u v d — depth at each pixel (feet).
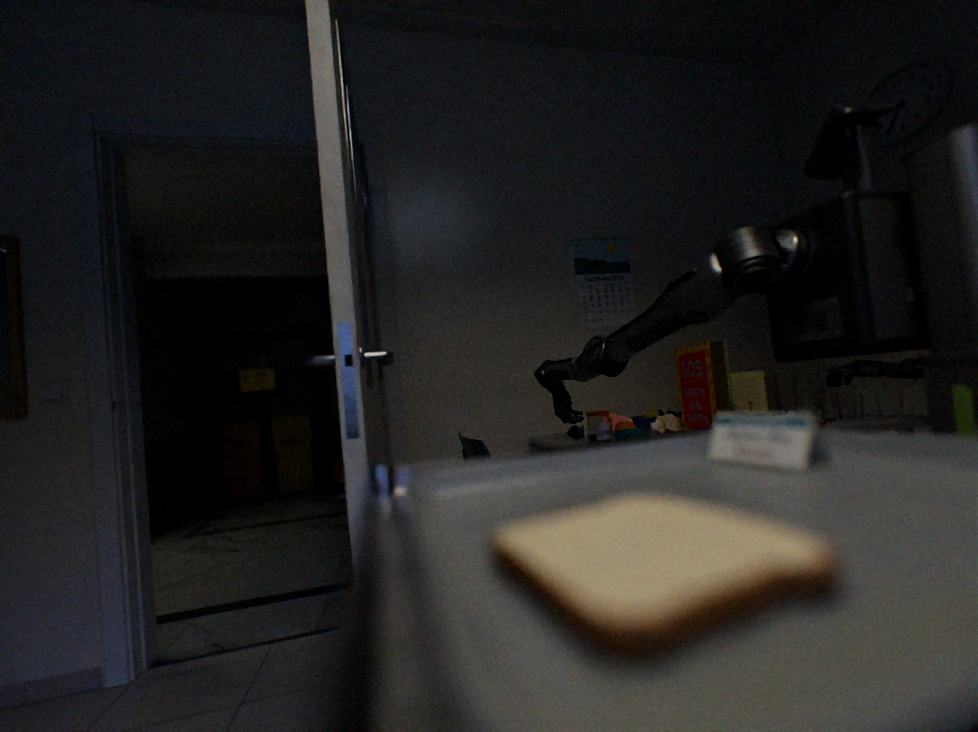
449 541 0.775
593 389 6.243
